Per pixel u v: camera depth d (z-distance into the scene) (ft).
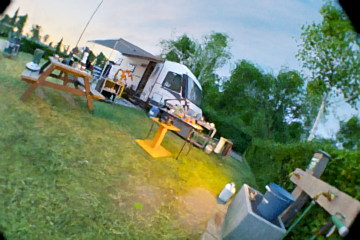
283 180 5.368
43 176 2.023
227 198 4.877
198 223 3.193
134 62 21.383
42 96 5.391
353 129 17.465
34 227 1.054
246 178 9.914
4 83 3.584
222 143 11.502
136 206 2.910
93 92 6.914
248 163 16.915
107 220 2.108
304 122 31.412
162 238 2.300
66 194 2.083
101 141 5.112
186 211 3.553
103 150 4.547
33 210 1.275
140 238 2.084
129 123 9.541
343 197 1.067
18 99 3.512
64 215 1.643
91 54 157.115
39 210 1.365
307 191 2.256
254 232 2.394
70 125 4.758
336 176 2.021
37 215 1.246
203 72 41.233
